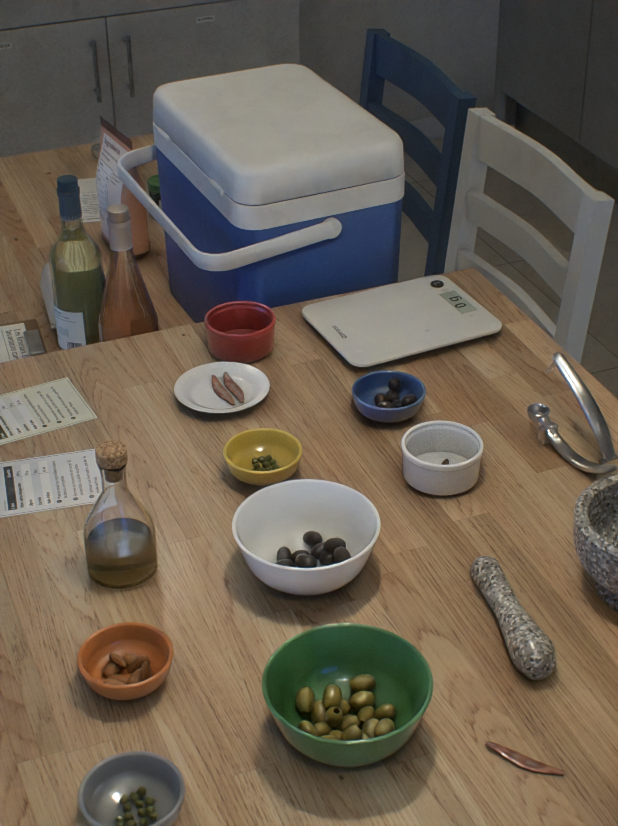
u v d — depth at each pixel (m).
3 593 1.438
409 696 1.268
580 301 2.195
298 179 1.902
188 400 1.710
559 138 4.564
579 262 2.165
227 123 2.005
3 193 2.634
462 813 1.195
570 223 2.203
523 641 1.318
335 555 1.432
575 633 1.380
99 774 1.199
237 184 1.890
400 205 2.004
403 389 1.722
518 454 1.634
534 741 1.263
